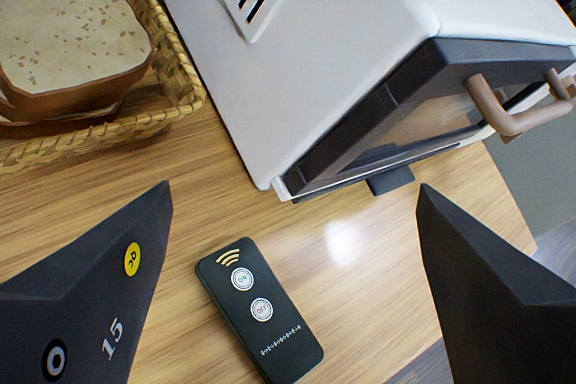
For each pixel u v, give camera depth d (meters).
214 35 0.346
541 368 0.065
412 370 1.422
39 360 0.068
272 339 0.325
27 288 0.077
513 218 0.549
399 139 0.382
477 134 0.483
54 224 0.293
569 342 0.058
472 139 0.501
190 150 0.369
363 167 0.350
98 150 0.331
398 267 0.420
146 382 0.279
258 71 0.316
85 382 0.083
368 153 0.357
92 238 0.095
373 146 0.363
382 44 0.230
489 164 0.571
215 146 0.382
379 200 0.444
